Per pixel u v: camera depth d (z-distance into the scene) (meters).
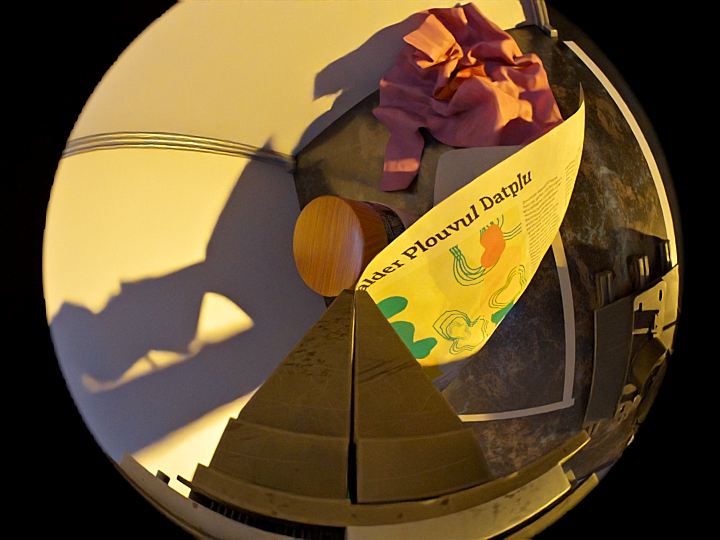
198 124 0.227
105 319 0.117
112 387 0.094
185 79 0.139
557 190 0.093
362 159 0.329
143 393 0.129
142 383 0.134
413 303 0.130
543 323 0.201
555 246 0.188
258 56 0.166
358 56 0.215
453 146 0.245
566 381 0.175
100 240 0.125
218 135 0.273
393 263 0.105
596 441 0.108
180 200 0.234
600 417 0.109
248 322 0.282
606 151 0.119
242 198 0.324
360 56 0.215
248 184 0.339
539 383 0.200
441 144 0.254
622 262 0.128
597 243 0.151
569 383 0.172
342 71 0.239
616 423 0.088
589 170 0.143
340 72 0.240
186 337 0.204
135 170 0.172
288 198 0.408
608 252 0.142
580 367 0.164
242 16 0.094
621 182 0.113
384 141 0.302
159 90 0.125
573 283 0.176
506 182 0.086
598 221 0.147
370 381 0.052
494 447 0.232
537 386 0.202
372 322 0.079
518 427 0.212
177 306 0.206
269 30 0.132
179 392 0.169
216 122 0.244
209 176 0.279
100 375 0.084
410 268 0.112
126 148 0.153
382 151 0.306
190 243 0.239
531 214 0.100
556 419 0.175
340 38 0.176
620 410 0.081
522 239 0.109
